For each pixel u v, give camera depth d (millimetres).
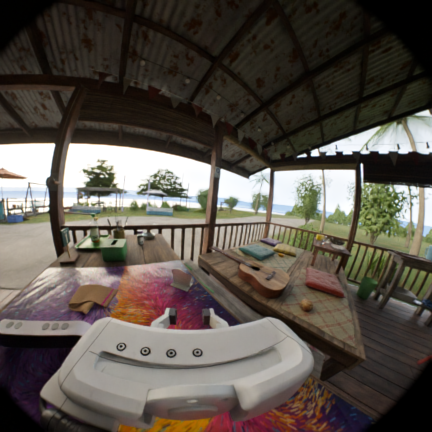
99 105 465
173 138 1658
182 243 1265
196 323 217
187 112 955
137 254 539
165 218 6441
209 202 1383
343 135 922
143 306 238
